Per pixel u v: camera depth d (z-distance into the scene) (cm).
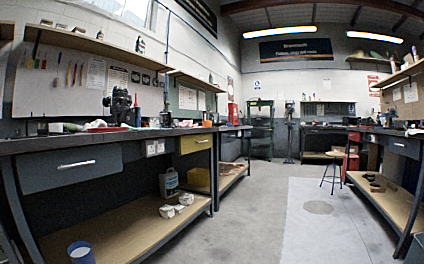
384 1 137.2
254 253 101.0
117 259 65.6
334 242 92.9
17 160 26.2
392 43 230.3
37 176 32.7
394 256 47.1
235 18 388.7
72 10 73.0
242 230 131.9
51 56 67.8
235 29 422.4
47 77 68.5
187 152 113.3
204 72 267.6
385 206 85.3
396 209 73.9
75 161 46.7
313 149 391.4
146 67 151.8
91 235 80.0
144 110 154.5
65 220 81.7
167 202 143.6
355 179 162.5
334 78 346.2
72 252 53.4
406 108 100.0
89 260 53.1
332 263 72.9
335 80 345.6
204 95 262.6
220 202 190.7
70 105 87.8
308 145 397.4
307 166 331.1
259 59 438.5
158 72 172.7
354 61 307.8
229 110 367.3
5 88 41.9
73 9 73.4
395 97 121.7
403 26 174.1
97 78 105.4
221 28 329.9
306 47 370.7
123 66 127.0
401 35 202.2
